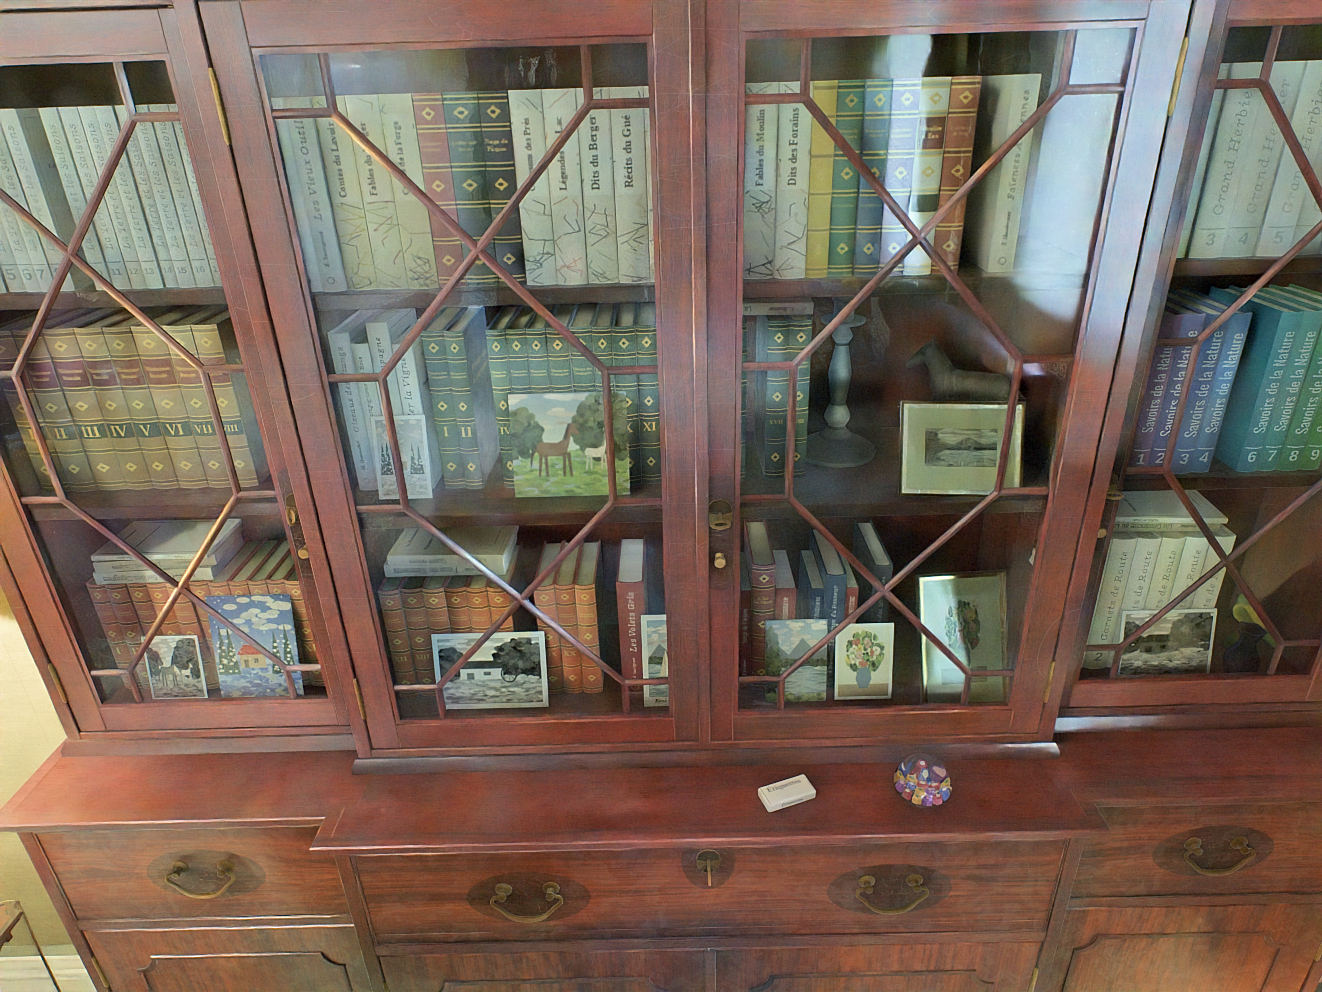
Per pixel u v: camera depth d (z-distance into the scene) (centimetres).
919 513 105.4
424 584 120.4
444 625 121.9
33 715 153.2
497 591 119.0
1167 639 125.1
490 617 121.7
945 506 105.0
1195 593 123.7
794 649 122.1
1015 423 104.2
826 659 122.4
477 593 119.1
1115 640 127.1
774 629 121.3
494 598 119.6
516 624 124.8
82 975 182.0
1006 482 104.5
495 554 120.4
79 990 184.0
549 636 122.6
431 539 125.0
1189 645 125.3
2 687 150.4
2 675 149.2
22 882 172.1
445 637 122.0
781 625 121.2
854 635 121.7
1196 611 124.1
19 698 151.5
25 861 169.5
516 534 128.9
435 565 121.6
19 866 170.1
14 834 166.2
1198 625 124.6
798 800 110.7
